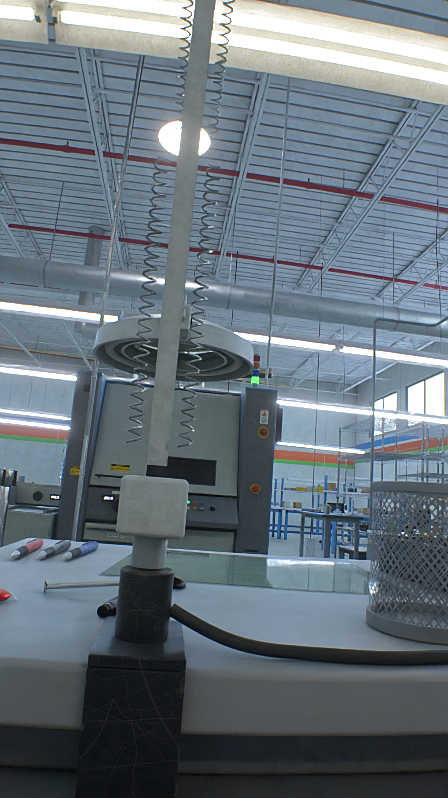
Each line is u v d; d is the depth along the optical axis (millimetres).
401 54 1925
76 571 450
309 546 7495
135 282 6369
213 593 403
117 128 6330
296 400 9134
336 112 5798
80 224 8830
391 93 2064
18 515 2663
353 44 1856
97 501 2769
